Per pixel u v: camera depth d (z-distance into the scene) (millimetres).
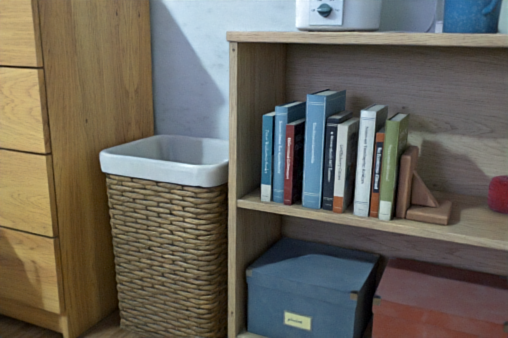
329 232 1373
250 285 1205
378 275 1344
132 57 1408
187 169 1137
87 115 1273
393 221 1013
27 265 1279
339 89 1272
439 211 1017
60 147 1203
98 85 1297
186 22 1434
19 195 1232
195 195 1159
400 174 1007
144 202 1224
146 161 1181
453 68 1154
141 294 1309
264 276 1178
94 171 1322
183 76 1479
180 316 1277
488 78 1129
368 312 1266
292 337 1187
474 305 1050
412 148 1060
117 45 1345
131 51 1401
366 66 1232
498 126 1143
